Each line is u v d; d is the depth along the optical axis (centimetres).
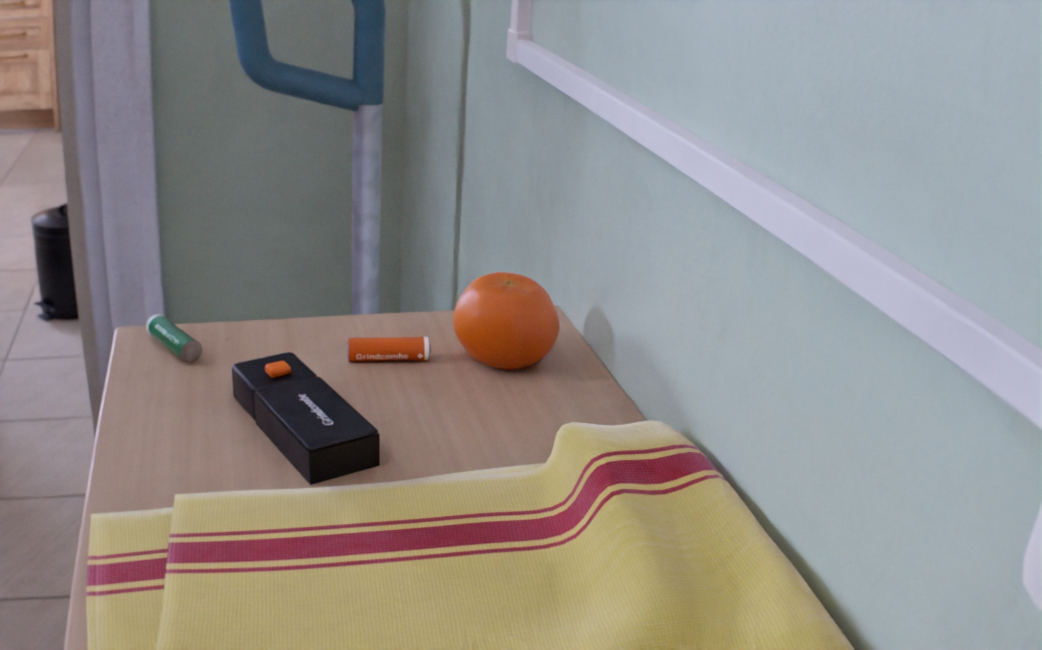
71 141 132.1
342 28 123.2
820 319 40.2
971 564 31.7
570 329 68.9
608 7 60.3
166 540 43.5
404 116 130.0
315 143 128.1
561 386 61.1
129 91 117.5
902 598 35.4
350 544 44.5
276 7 119.9
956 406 32.3
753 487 46.3
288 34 121.6
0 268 304.3
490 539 45.6
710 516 44.7
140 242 125.3
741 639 37.9
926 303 31.8
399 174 132.9
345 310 138.5
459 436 54.9
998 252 30.0
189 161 124.4
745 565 41.4
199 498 46.5
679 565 41.6
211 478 49.2
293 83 91.0
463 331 61.1
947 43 31.5
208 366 60.1
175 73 119.5
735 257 47.0
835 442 39.5
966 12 30.4
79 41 114.5
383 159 131.5
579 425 49.9
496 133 86.7
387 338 62.2
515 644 39.3
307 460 49.1
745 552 42.0
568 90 64.5
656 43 54.0
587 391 60.8
